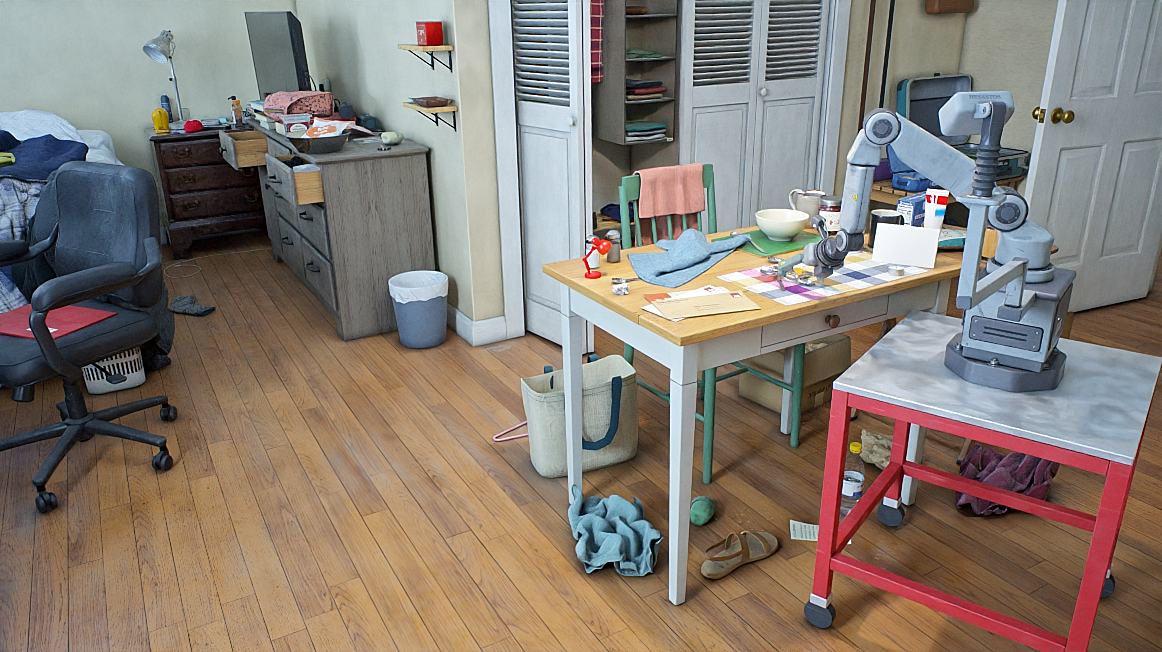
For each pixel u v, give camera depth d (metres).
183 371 3.445
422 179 3.681
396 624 2.011
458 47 3.223
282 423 2.997
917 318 2.096
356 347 3.656
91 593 2.138
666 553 2.252
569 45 3.094
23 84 4.731
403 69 3.788
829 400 3.086
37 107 4.796
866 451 2.661
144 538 2.357
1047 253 1.667
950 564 2.188
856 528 2.027
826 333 2.027
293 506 2.496
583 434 2.583
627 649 1.920
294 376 3.379
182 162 4.838
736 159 4.121
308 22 5.119
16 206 3.210
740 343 1.890
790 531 2.333
